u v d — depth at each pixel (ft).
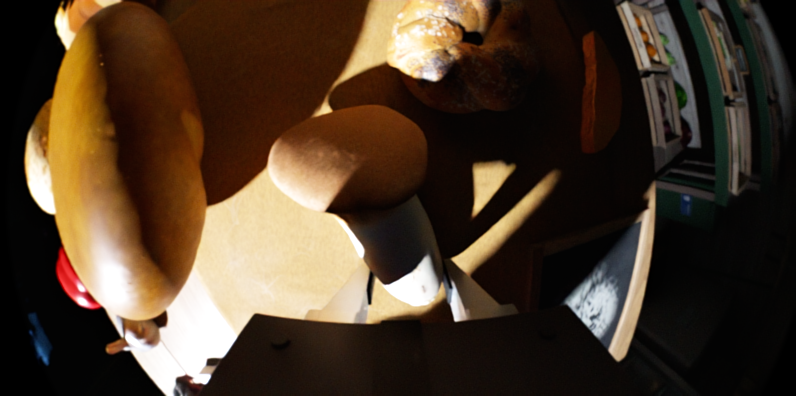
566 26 0.447
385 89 0.444
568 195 0.530
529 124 0.486
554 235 0.546
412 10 0.349
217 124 0.413
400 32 0.357
